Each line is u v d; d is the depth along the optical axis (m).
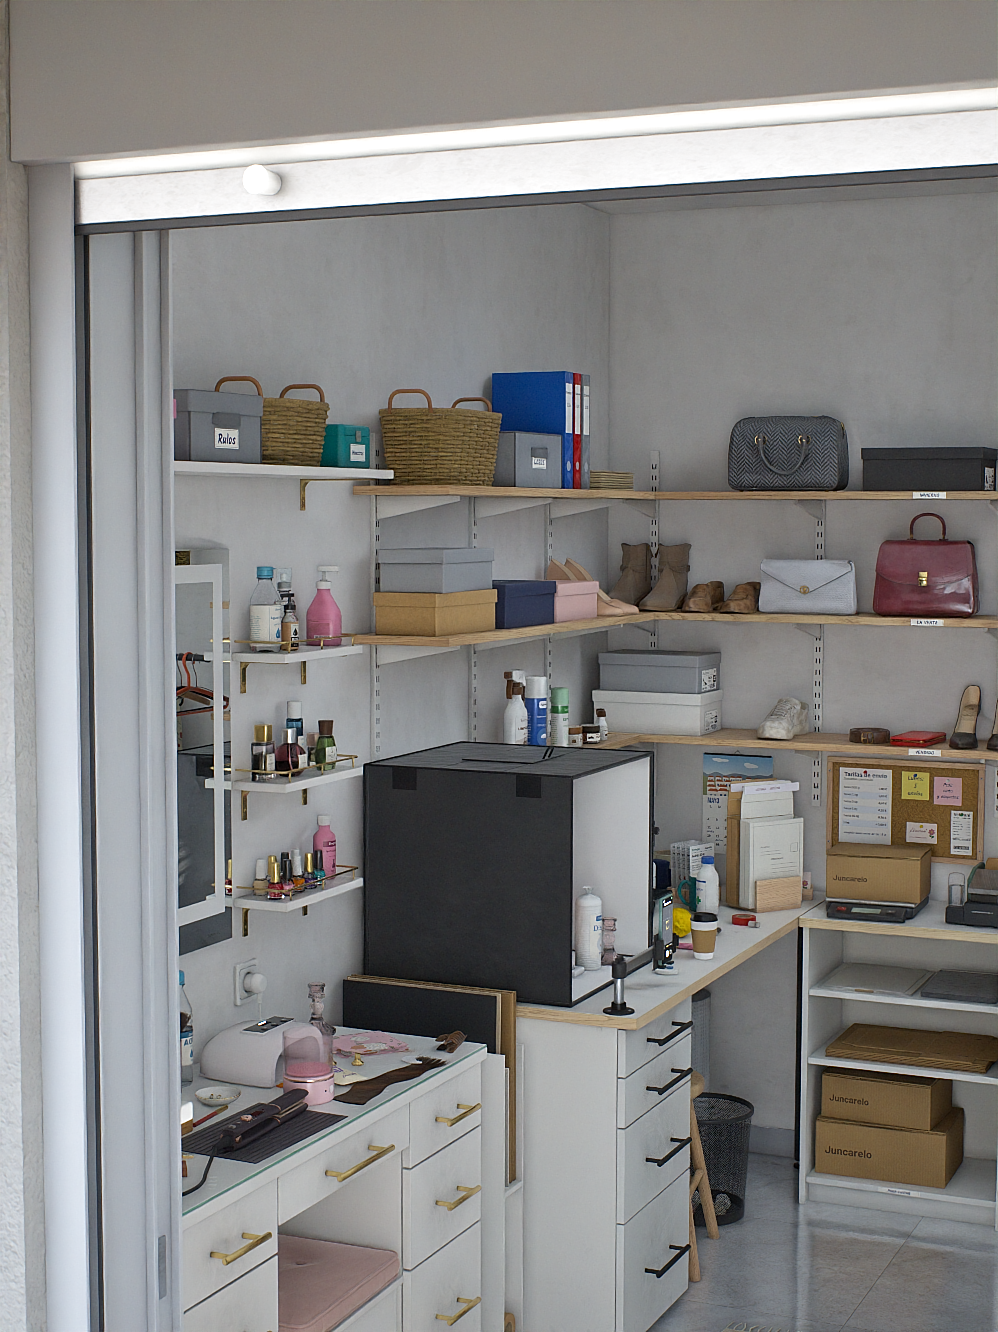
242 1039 3.897
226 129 1.651
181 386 3.923
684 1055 4.702
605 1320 4.410
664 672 5.681
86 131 1.706
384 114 1.592
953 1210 5.346
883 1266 5.019
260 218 1.686
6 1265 1.821
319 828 4.375
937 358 5.551
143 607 1.883
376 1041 4.153
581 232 5.714
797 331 5.705
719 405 5.814
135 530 1.878
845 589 5.466
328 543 4.467
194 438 3.657
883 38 1.429
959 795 5.600
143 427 1.869
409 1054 4.103
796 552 5.752
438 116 1.573
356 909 4.643
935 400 5.562
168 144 1.674
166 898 1.946
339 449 4.166
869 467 5.396
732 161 1.515
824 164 1.487
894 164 1.466
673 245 5.836
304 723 4.399
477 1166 4.185
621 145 1.550
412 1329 3.936
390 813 4.558
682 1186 4.723
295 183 1.667
